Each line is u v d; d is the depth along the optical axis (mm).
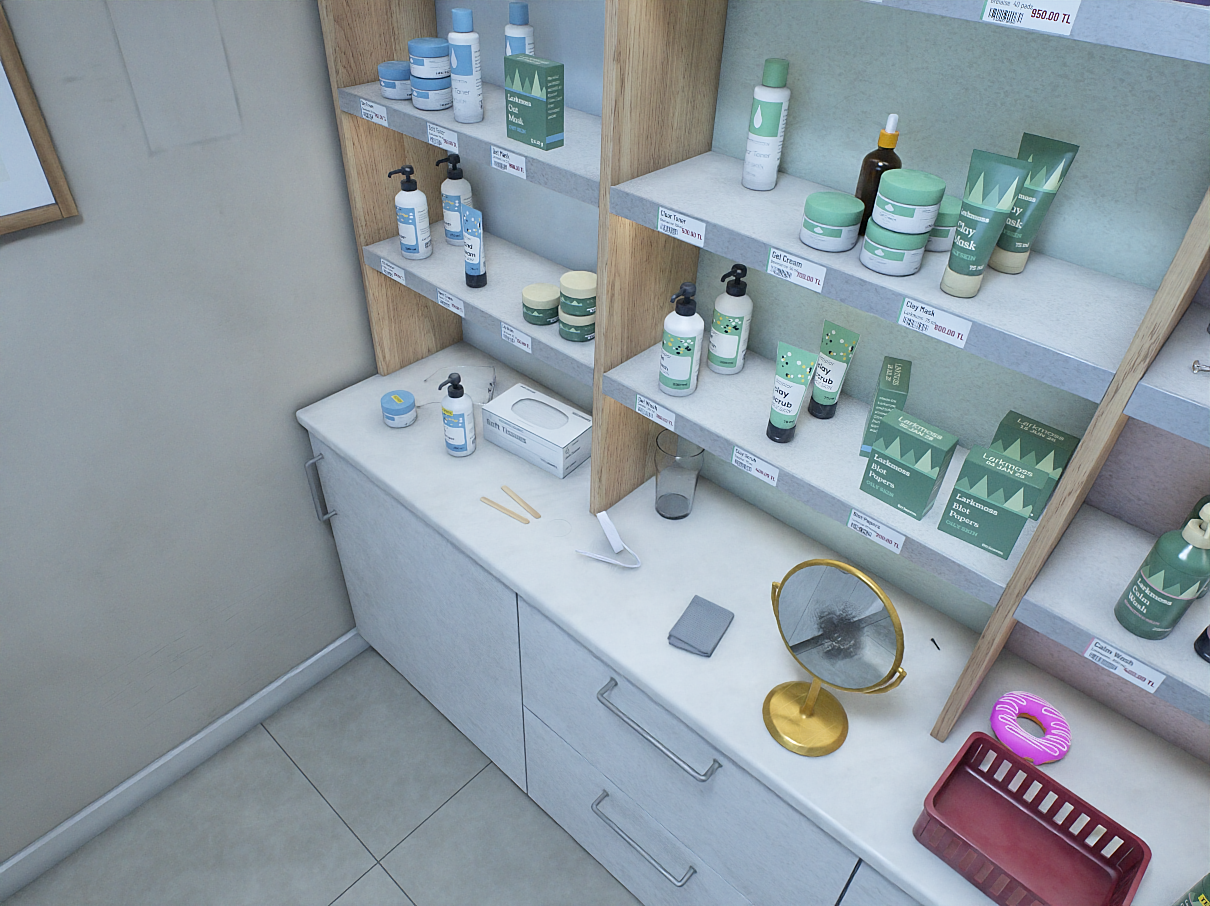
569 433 1463
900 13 908
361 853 1704
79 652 1494
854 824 981
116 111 1150
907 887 937
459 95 1197
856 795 1011
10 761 1483
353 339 1657
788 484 1053
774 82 964
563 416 1510
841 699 1124
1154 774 1047
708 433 1112
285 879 1655
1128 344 761
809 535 1378
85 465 1347
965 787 1022
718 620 1217
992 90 880
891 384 1015
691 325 1104
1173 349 757
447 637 1635
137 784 1730
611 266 1109
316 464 1704
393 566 1663
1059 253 908
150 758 1741
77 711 1547
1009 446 966
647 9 939
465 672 1655
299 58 1315
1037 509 978
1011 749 1054
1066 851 959
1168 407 699
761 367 1245
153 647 1618
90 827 1682
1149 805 1012
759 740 1068
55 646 1451
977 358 1032
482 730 1745
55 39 1057
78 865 1656
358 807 1783
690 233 975
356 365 1693
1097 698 1133
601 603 1246
